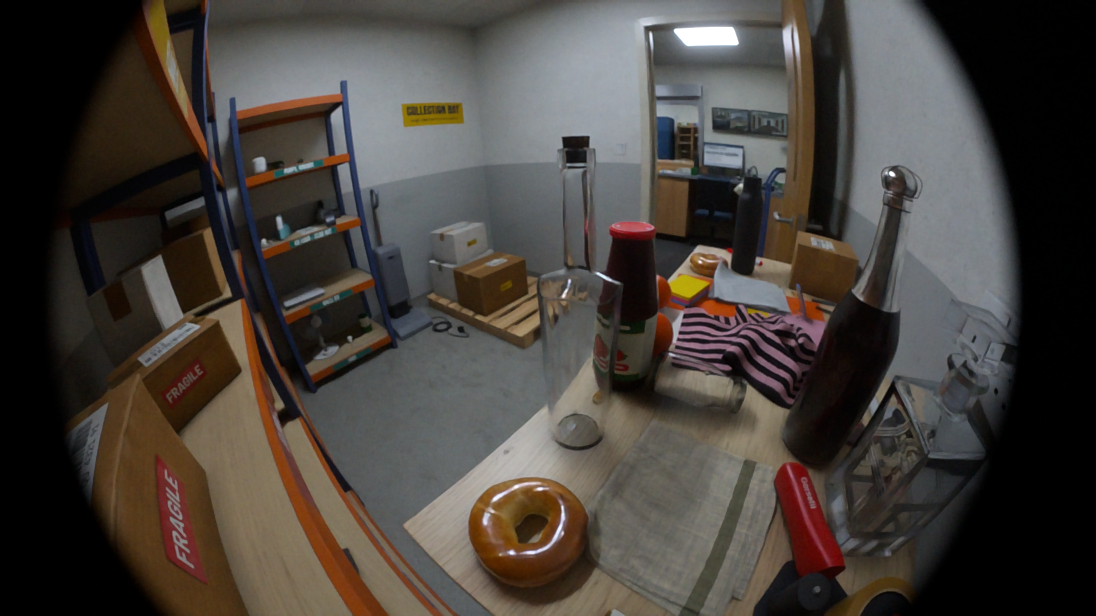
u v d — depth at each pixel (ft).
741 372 1.335
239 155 3.592
